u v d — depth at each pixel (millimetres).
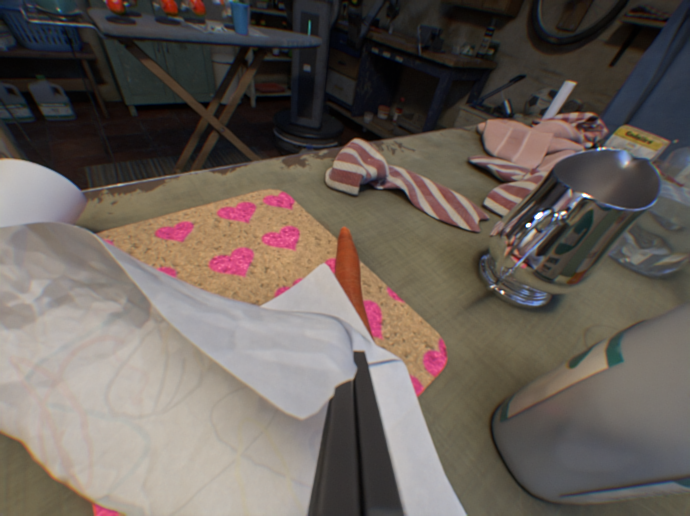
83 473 115
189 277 212
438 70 1909
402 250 279
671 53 915
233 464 111
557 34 1709
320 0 1632
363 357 94
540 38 1773
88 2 1931
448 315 228
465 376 192
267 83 3308
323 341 86
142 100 2349
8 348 128
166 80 1116
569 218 191
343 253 232
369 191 354
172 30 998
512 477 153
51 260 122
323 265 179
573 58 1761
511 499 146
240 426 120
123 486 107
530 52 1917
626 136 614
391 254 272
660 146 573
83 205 207
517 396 157
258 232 261
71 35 1957
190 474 108
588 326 244
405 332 207
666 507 154
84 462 116
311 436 118
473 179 431
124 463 112
